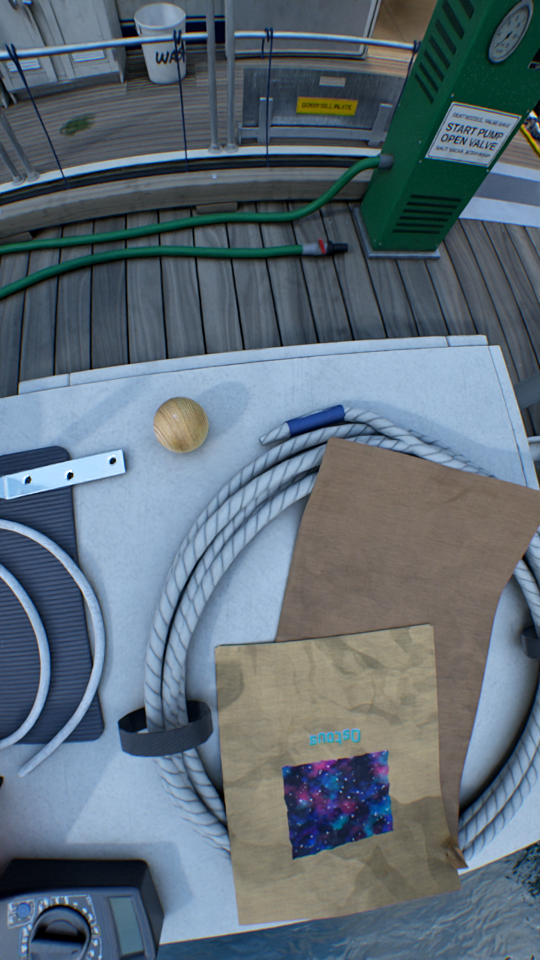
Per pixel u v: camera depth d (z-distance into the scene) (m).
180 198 1.123
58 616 0.205
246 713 0.205
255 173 1.108
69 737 0.191
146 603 0.214
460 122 0.711
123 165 1.235
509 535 0.215
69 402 0.233
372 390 0.253
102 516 0.221
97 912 0.149
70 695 0.197
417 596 0.227
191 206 1.217
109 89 1.338
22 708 0.192
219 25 1.346
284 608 0.219
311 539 0.226
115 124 1.284
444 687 0.217
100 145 1.252
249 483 0.209
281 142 1.318
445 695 0.217
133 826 0.186
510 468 0.251
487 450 0.252
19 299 1.092
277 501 0.209
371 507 0.227
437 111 0.689
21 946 0.142
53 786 0.186
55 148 1.237
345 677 0.213
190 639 0.213
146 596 0.215
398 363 0.259
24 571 0.208
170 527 0.224
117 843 0.182
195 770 0.184
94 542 0.218
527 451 0.255
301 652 0.213
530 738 0.197
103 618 0.210
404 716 0.211
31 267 1.117
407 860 0.175
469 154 0.809
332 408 0.235
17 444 0.225
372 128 1.282
